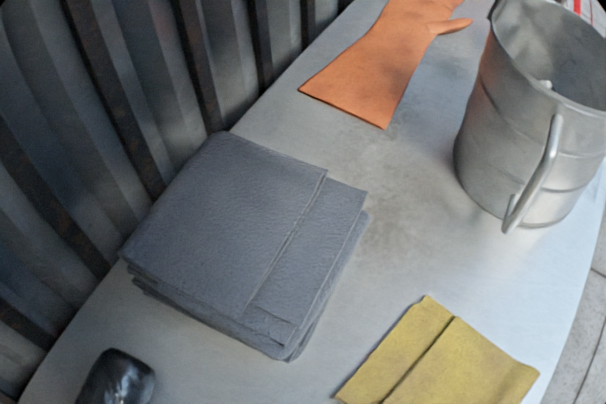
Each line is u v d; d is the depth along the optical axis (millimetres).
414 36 641
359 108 577
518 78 363
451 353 416
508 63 367
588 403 552
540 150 395
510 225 418
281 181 436
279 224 416
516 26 450
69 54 386
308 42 764
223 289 387
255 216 421
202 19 573
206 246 407
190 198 426
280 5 679
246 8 595
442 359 414
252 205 426
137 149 522
